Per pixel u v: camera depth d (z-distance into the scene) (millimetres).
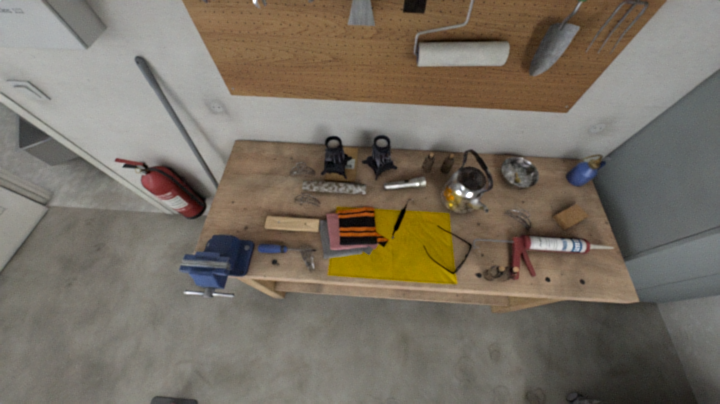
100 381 1509
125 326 1644
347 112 1016
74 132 1223
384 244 965
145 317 1670
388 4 664
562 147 1110
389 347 1609
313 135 1143
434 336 1639
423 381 1529
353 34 735
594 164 1007
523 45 731
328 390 1505
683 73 792
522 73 805
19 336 1609
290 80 880
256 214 1019
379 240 971
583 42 713
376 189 1077
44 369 1532
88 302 1706
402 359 1580
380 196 1062
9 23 671
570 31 655
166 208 1924
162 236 1922
